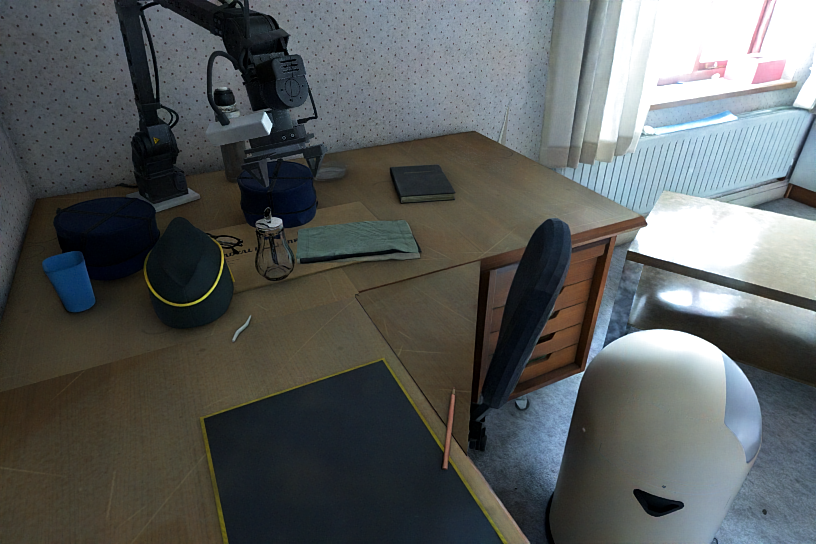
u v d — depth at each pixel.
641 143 2.247
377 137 1.790
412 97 1.778
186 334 0.916
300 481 0.660
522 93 1.973
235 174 1.485
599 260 1.421
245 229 1.247
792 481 1.488
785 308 1.922
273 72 0.767
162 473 0.674
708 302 1.954
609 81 1.909
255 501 0.636
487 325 1.307
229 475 0.667
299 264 1.111
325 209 1.343
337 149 1.746
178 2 0.913
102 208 1.098
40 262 1.123
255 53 0.825
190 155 1.546
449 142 1.814
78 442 0.716
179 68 1.426
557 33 1.799
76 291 0.944
